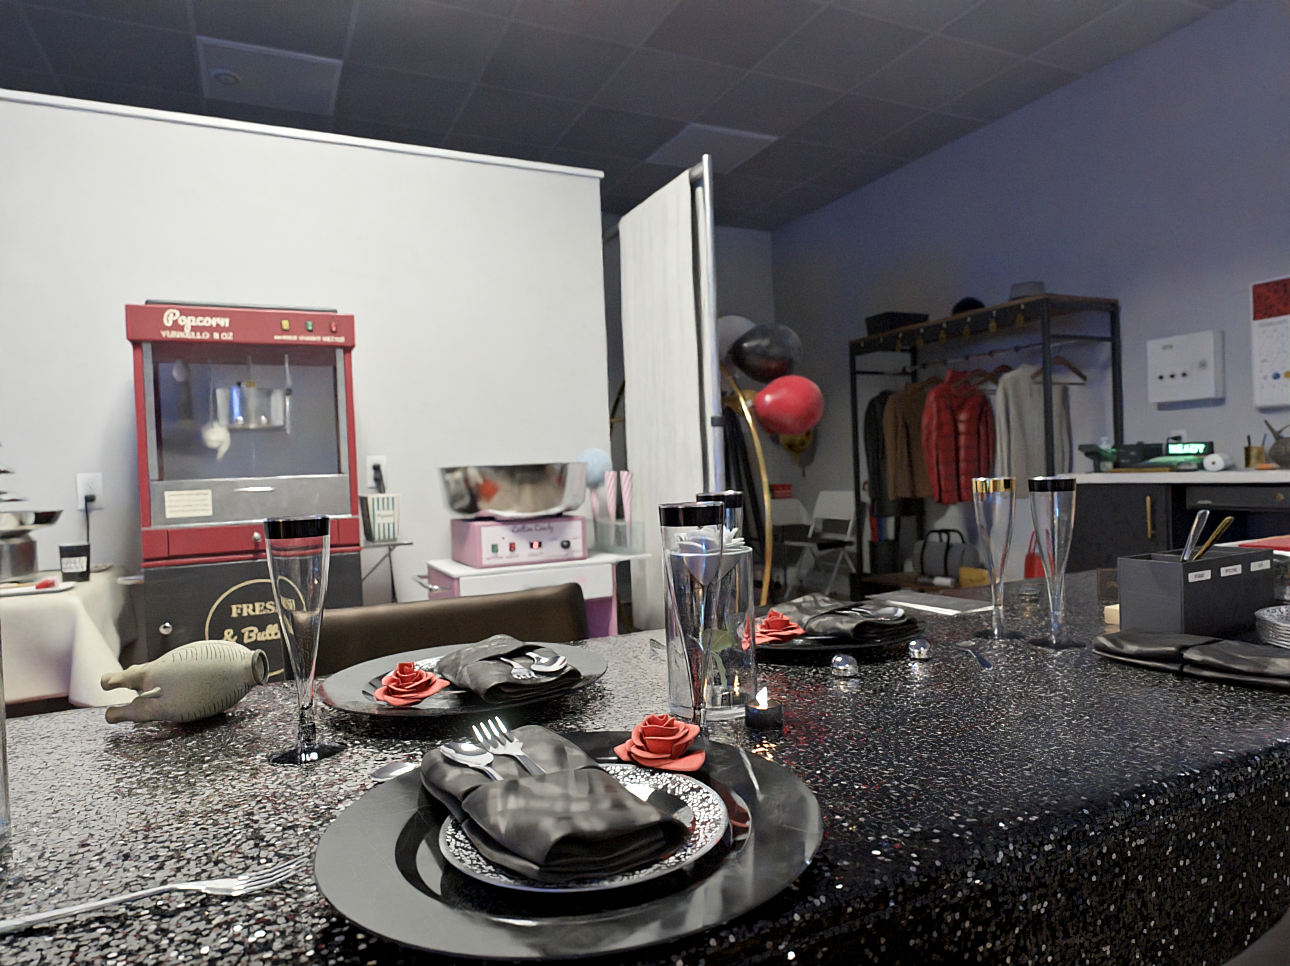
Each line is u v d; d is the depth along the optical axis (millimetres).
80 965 427
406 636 1258
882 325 4918
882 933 476
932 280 5148
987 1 3441
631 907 436
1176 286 3793
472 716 844
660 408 2991
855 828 549
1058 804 573
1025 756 668
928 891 493
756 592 6086
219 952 434
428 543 2974
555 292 3195
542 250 3172
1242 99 3509
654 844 493
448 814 588
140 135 2582
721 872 469
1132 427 4012
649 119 4465
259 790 661
